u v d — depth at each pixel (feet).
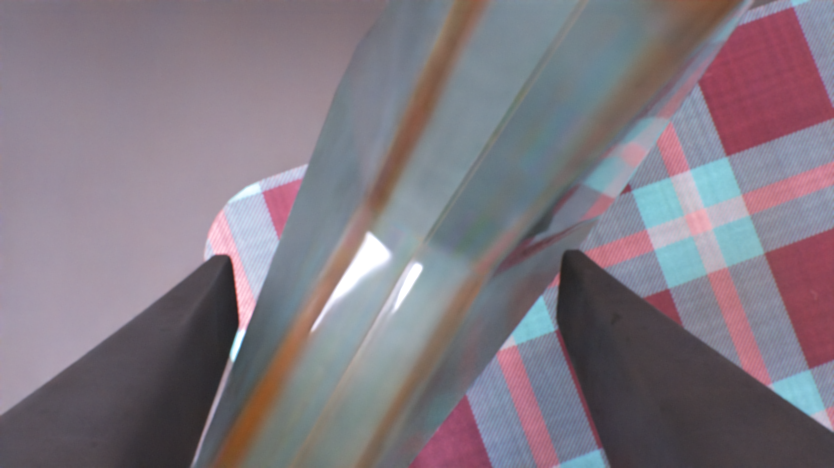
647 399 0.289
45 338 0.776
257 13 0.811
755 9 0.825
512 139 0.269
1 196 0.785
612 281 0.382
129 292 0.783
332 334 0.356
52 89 0.796
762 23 0.824
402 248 0.352
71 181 0.789
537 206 0.294
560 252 0.452
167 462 0.302
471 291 0.354
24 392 0.772
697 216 0.805
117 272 0.784
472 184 0.300
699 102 0.815
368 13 0.816
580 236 0.475
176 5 0.808
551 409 0.784
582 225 0.461
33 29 0.800
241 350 0.411
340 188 0.393
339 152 0.423
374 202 0.345
